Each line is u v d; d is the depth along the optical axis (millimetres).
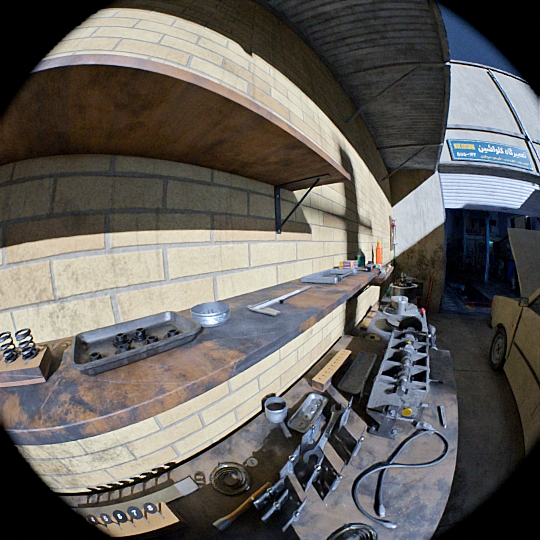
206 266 396
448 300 3622
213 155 314
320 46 751
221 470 285
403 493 141
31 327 113
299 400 578
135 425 241
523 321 627
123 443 203
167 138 222
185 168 333
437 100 937
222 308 332
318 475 273
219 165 366
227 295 444
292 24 512
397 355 561
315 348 834
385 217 2526
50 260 152
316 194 760
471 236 6760
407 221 3310
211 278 408
